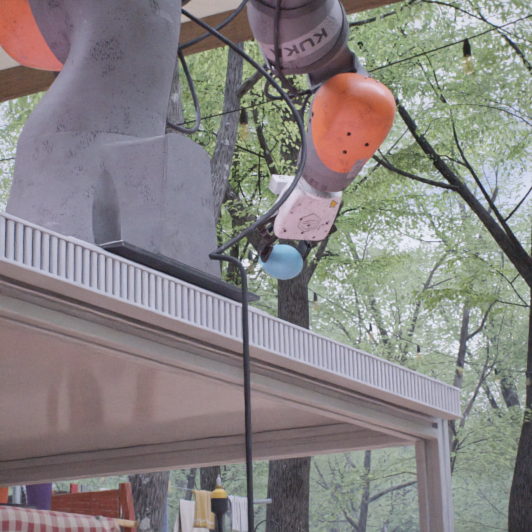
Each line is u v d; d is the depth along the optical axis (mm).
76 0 1634
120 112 1609
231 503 13088
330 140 2260
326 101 2248
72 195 1560
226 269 17865
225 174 9481
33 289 1339
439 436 2174
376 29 14758
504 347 20074
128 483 5151
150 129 1637
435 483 2159
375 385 1894
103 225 1561
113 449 2457
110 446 2428
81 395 1952
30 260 1275
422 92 14980
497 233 15527
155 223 1540
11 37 1704
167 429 2266
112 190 1572
